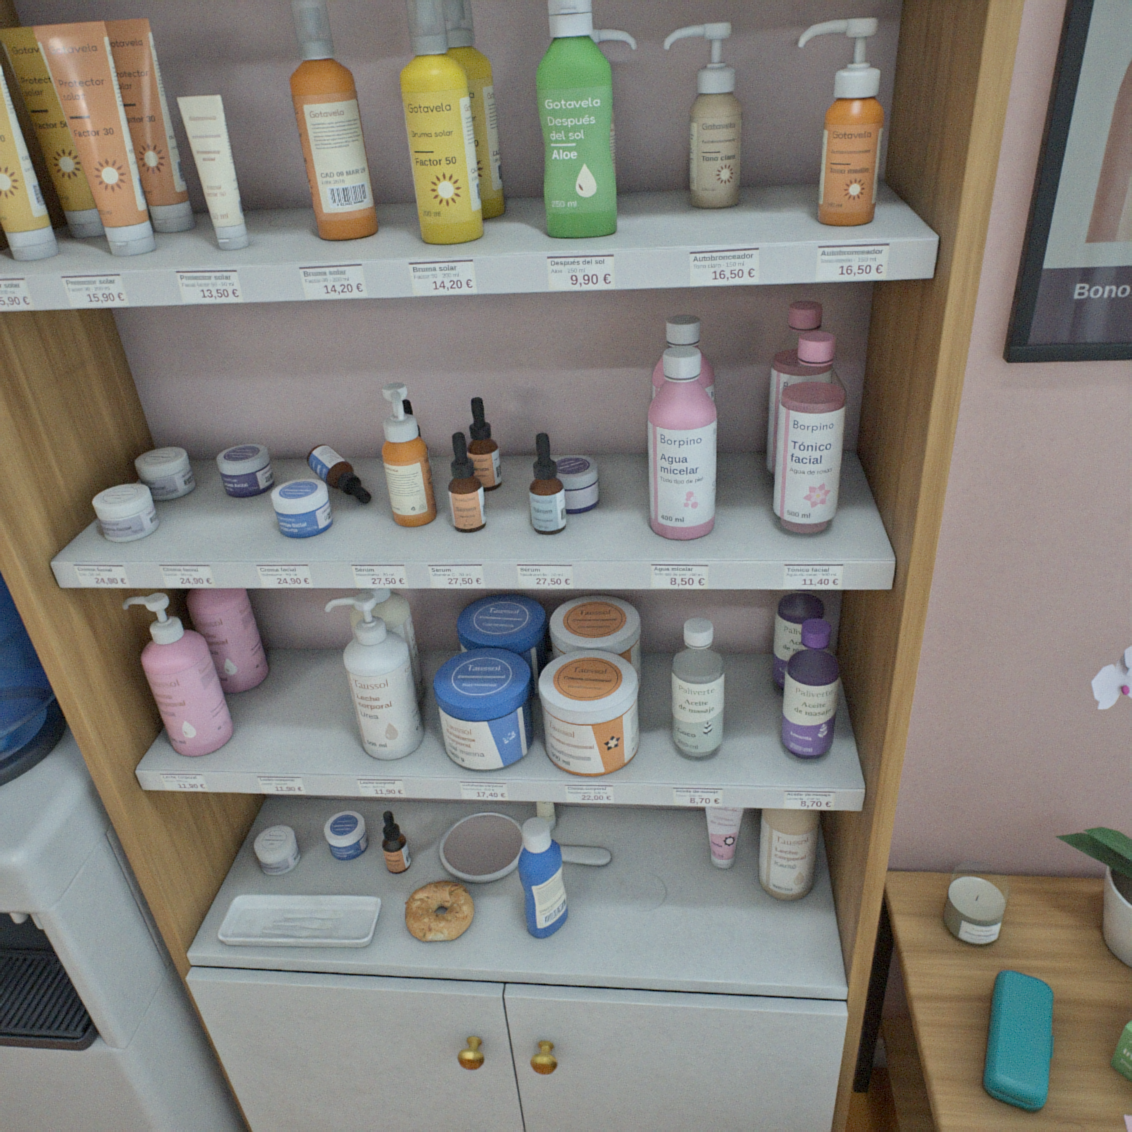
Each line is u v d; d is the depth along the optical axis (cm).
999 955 122.6
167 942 118.4
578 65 69.9
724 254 71.6
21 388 90.0
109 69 75.6
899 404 83.2
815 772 101.0
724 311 97.4
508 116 89.8
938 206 70.3
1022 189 90.2
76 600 98.1
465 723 100.5
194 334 104.6
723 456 104.5
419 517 94.4
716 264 72.1
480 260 73.7
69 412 97.0
